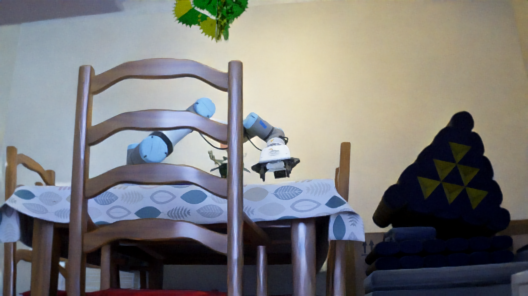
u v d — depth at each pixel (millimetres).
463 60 3211
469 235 2263
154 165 1229
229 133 1244
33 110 3448
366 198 3041
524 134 3036
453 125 2094
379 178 3065
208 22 2337
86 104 1268
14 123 3438
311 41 3358
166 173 1225
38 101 3463
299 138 3187
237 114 1252
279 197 1498
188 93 3350
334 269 1787
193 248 2676
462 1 3326
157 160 1725
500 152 3023
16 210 1549
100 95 3418
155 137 1742
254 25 3435
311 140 3175
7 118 3456
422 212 2005
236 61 1279
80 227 1206
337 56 3309
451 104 3140
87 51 3526
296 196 1494
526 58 3113
